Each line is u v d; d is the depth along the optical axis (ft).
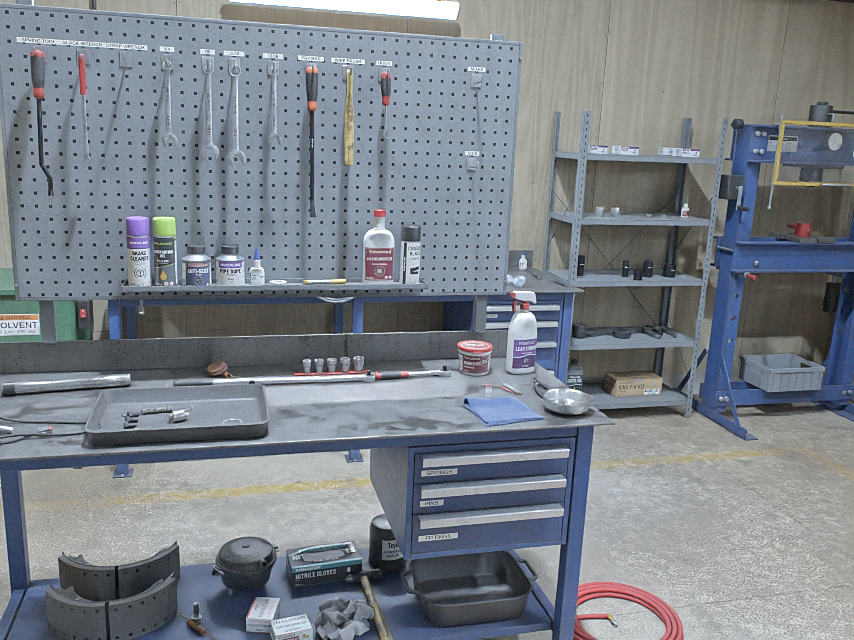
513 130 8.453
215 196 7.839
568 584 7.749
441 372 8.375
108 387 7.605
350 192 8.170
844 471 13.665
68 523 10.811
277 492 11.982
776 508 12.163
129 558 10.016
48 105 7.272
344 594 8.379
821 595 9.853
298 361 8.623
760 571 10.347
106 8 12.805
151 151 7.590
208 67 7.490
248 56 7.606
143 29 7.320
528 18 14.586
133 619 7.473
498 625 7.964
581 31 14.900
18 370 7.909
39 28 7.105
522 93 14.899
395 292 8.554
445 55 8.079
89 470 12.455
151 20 7.319
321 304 14.894
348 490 12.151
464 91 8.218
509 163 8.530
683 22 15.374
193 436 6.402
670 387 16.640
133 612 7.457
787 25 15.953
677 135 15.921
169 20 7.357
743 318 17.386
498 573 8.834
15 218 7.429
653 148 15.856
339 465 13.034
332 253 8.276
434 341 8.973
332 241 8.245
